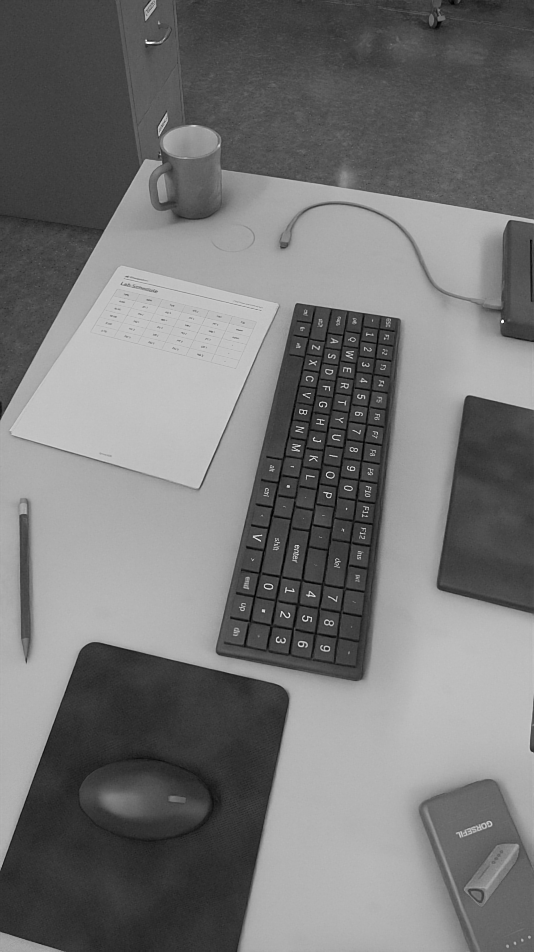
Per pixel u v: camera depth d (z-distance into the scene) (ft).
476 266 2.871
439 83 8.343
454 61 8.673
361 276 2.819
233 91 8.121
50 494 2.228
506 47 8.946
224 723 1.835
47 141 5.919
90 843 1.667
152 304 2.696
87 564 2.095
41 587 2.051
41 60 5.276
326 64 8.534
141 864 1.644
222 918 1.585
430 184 7.163
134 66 5.357
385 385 2.425
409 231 2.986
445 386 2.507
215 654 1.951
